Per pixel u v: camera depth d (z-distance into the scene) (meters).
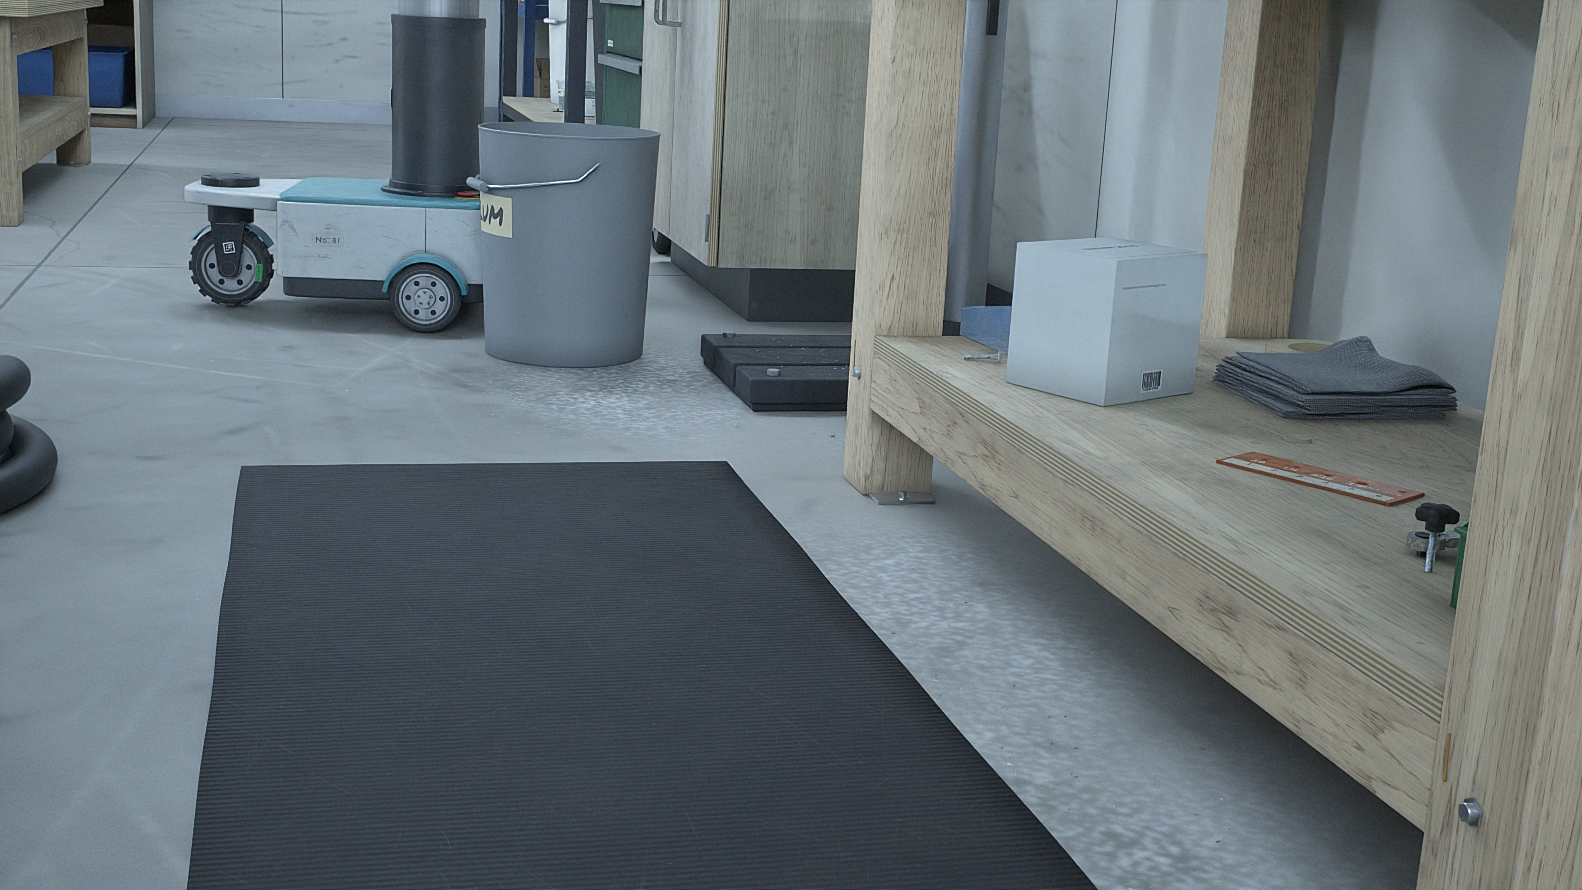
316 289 3.147
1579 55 0.978
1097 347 1.860
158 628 1.667
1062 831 1.353
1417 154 2.121
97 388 2.595
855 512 2.173
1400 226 2.155
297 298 3.404
